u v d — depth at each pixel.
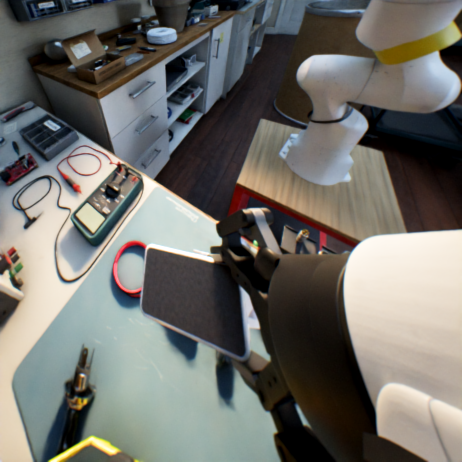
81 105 0.806
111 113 0.744
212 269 0.194
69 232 0.430
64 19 1.041
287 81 1.637
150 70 0.869
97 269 0.367
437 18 0.316
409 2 0.321
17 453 0.228
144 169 1.094
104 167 0.573
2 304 0.309
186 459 0.213
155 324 0.300
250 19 1.751
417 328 0.051
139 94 0.791
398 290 0.058
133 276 0.351
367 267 0.069
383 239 0.076
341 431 0.067
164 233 0.405
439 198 1.033
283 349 0.089
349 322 0.064
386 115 1.360
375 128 1.267
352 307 0.065
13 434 0.239
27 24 0.911
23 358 0.288
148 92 0.906
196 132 1.682
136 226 0.423
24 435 0.237
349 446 0.065
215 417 0.232
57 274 0.369
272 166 0.658
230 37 1.721
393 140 1.374
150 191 0.491
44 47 1.000
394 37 0.353
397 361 0.052
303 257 0.109
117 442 0.226
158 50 0.951
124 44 1.106
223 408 0.236
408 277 0.058
